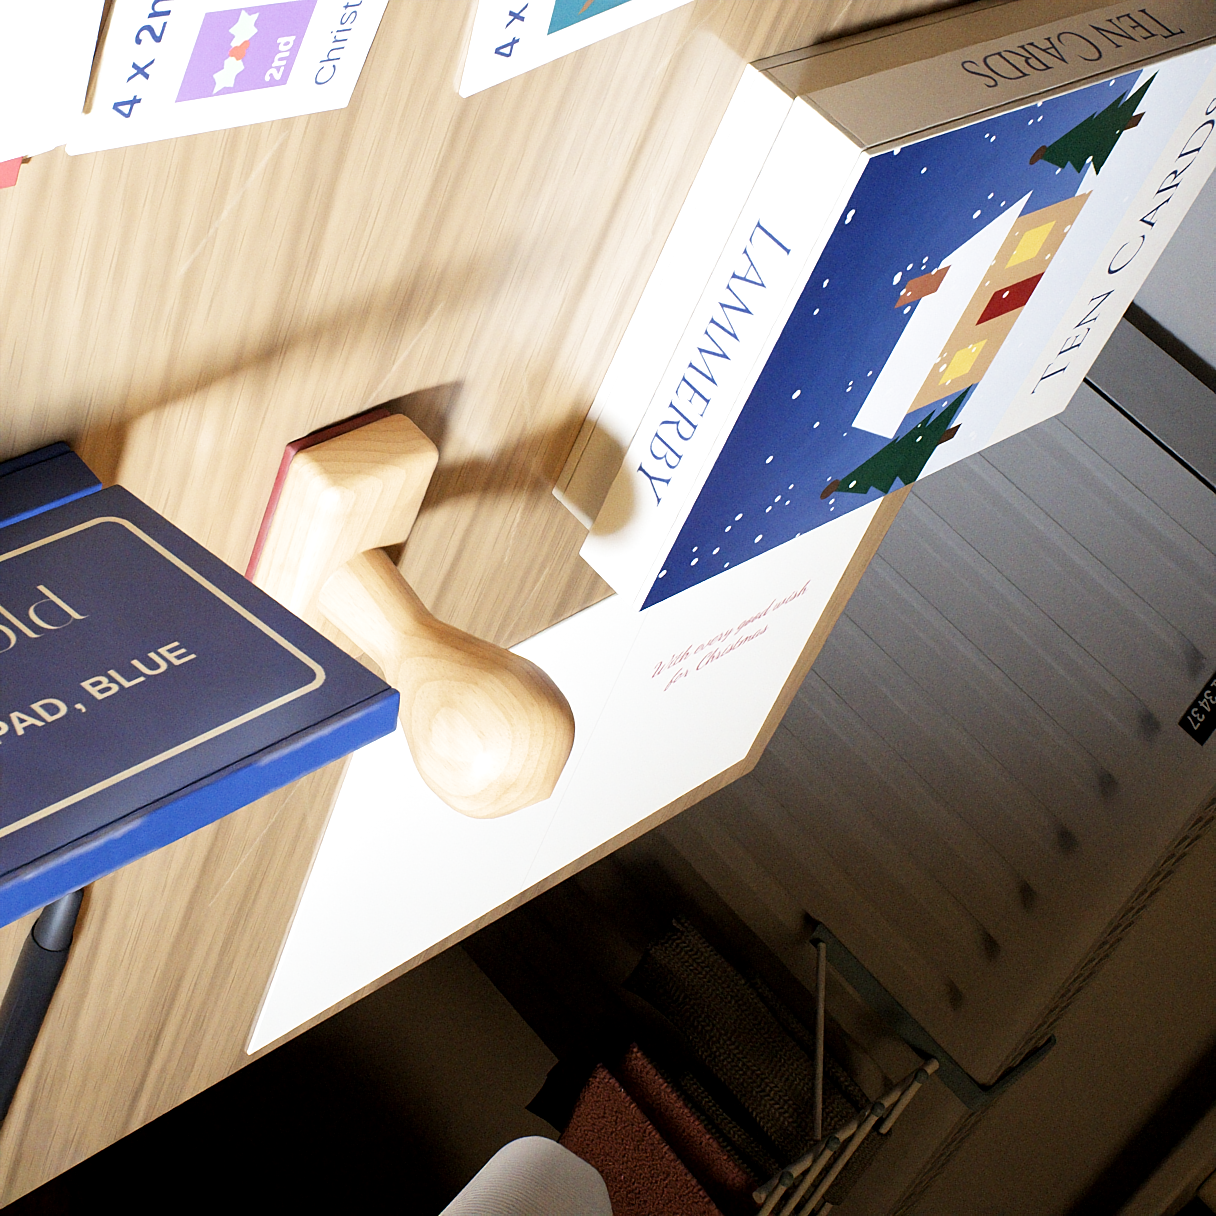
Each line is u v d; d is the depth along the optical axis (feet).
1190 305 4.706
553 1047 6.328
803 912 5.528
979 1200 5.850
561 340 1.712
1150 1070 5.338
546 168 1.539
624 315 1.751
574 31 1.443
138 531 1.320
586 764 2.332
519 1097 7.143
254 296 1.416
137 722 1.180
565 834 2.430
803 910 5.526
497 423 1.733
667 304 1.731
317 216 1.404
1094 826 4.787
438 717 1.516
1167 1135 5.356
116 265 1.308
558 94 1.489
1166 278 4.728
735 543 1.856
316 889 2.088
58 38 1.123
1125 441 4.470
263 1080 8.224
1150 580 4.519
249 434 1.517
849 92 1.606
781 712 2.651
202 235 1.341
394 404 1.614
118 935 1.891
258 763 1.164
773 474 1.812
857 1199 5.628
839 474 1.906
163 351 1.392
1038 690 4.791
